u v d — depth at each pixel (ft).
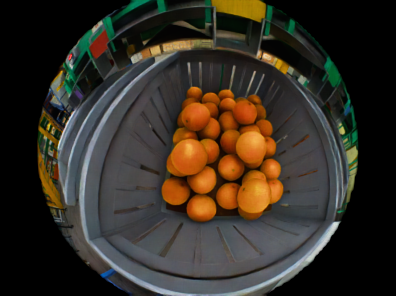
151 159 0.626
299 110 0.430
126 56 0.563
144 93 0.432
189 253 0.220
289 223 0.284
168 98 0.782
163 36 0.708
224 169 0.684
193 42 7.748
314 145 0.298
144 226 0.372
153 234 0.320
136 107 0.398
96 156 0.187
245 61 0.671
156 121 0.646
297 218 0.278
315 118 0.256
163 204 0.785
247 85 0.996
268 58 5.949
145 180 0.545
